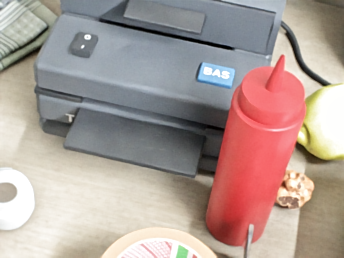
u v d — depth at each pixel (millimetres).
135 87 610
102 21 669
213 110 607
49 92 637
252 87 516
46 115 660
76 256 615
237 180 564
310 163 704
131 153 611
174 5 633
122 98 620
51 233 627
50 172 669
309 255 637
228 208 596
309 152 713
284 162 552
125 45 638
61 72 615
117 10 650
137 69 620
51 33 642
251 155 536
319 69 791
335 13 855
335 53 810
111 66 619
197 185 675
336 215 668
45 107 652
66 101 644
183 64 629
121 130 626
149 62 627
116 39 641
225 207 598
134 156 609
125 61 625
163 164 606
